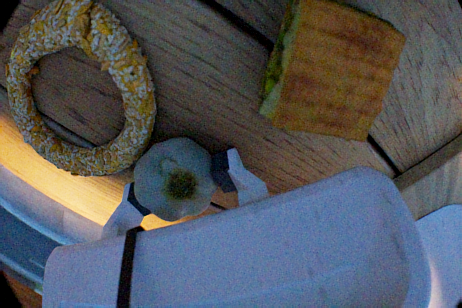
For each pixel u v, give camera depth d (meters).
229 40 0.102
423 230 0.186
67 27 0.076
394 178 0.170
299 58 0.078
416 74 0.108
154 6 0.088
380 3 0.084
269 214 0.090
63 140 0.138
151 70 0.111
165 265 0.086
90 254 0.099
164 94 0.121
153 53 0.104
